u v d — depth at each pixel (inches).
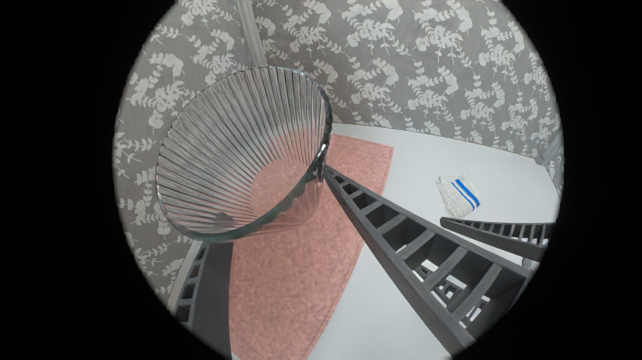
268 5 11.64
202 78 11.00
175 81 8.20
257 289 8.89
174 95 8.55
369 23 11.85
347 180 2.58
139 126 5.76
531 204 9.30
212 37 10.11
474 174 14.15
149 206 6.95
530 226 2.13
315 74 18.11
